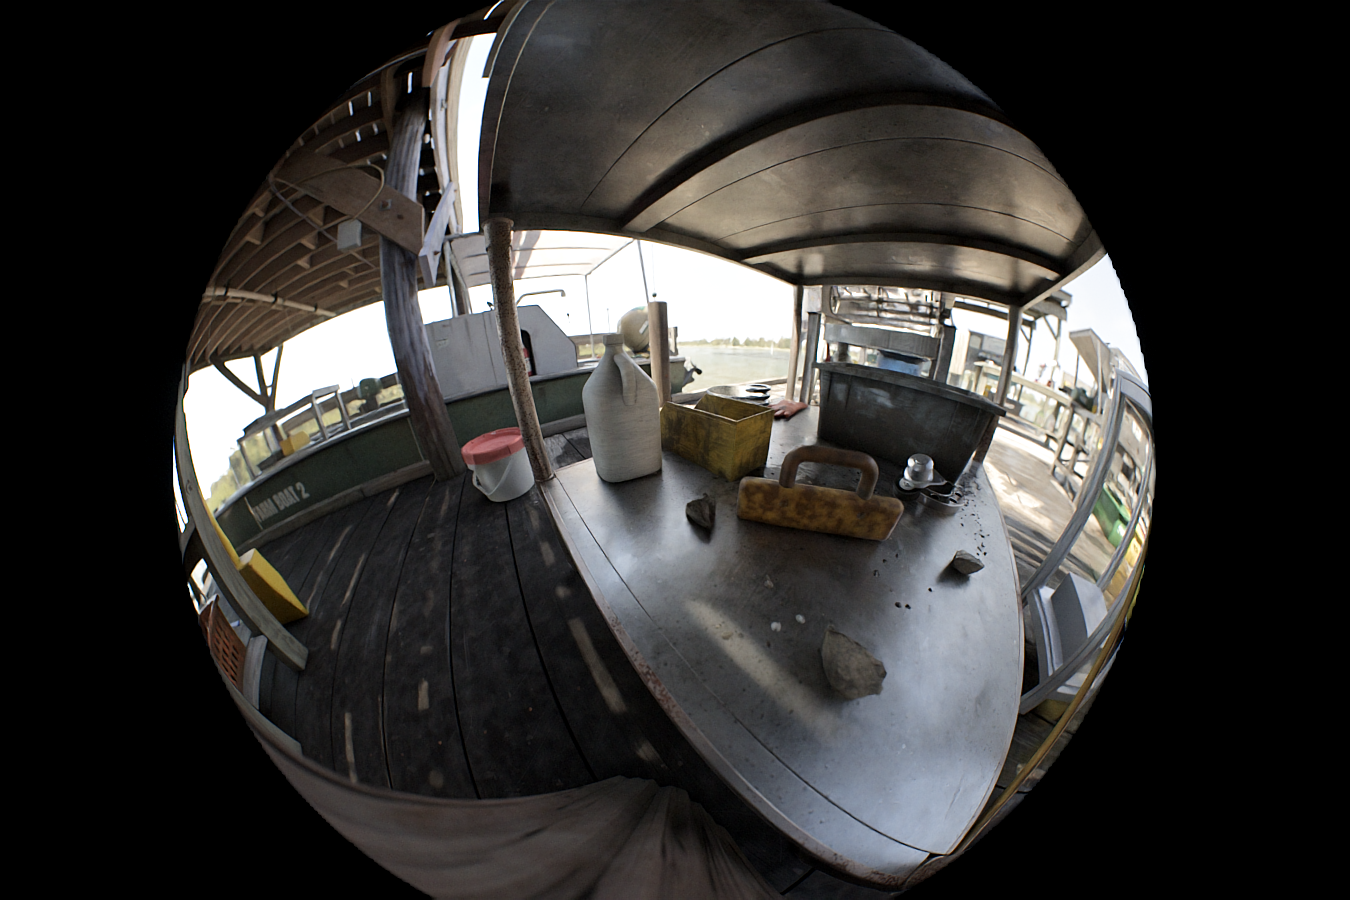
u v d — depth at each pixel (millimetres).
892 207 215
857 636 190
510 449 938
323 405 2037
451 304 1292
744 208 358
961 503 307
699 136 168
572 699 370
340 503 894
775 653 195
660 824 75
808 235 433
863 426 549
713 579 285
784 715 142
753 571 290
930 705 99
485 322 1474
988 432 431
